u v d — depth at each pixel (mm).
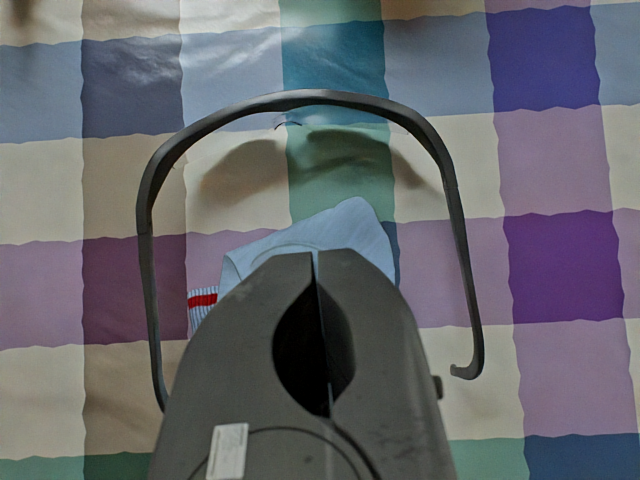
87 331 304
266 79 315
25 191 314
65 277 307
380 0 317
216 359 125
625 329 291
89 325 304
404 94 310
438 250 299
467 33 312
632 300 292
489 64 310
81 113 318
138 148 314
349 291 147
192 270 304
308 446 103
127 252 307
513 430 288
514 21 311
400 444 101
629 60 306
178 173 312
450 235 300
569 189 301
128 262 306
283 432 106
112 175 313
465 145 306
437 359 294
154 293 255
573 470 285
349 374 153
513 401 290
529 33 310
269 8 320
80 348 303
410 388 112
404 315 133
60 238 310
